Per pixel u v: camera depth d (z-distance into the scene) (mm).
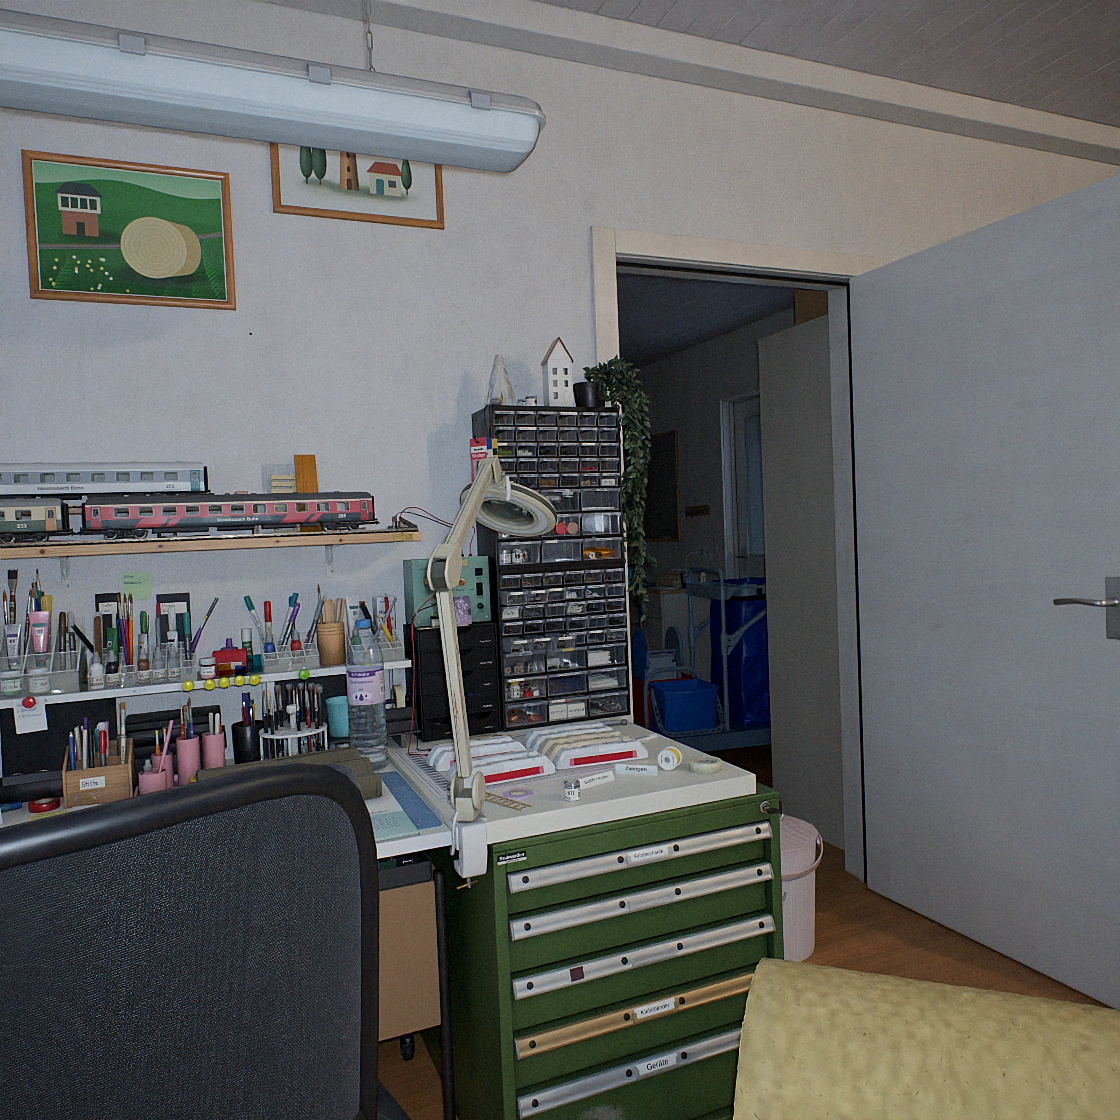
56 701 1758
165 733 1822
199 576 2028
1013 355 2250
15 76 1224
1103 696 2078
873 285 2673
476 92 1455
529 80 2335
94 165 1922
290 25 2091
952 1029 1181
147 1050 578
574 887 1569
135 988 568
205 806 590
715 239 2554
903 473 2603
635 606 5801
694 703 4141
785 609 3423
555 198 2369
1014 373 2250
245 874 622
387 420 2196
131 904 561
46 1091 536
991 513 2333
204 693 2036
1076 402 2102
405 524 2105
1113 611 2041
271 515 1937
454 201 2257
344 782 691
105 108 1310
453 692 1424
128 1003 566
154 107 1316
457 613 2121
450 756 1822
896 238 2847
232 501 1903
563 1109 1566
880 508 2693
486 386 2299
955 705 2473
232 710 2061
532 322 2347
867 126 2793
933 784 2559
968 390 2380
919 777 2606
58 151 1904
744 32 2406
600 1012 1585
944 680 2503
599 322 2408
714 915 1688
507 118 1488
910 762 2635
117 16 1945
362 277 2167
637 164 2467
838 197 2750
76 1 1913
